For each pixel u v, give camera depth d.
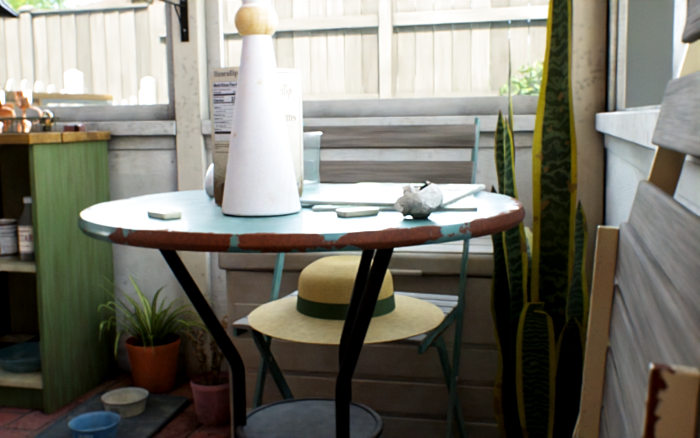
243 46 0.933
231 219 0.905
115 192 2.557
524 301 1.359
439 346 1.391
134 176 2.533
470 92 2.290
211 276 2.500
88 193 2.408
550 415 1.363
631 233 0.549
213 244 0.793
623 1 2.001
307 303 1.421
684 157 0.609
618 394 0.516
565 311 1.359
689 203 0.797
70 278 2.324
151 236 0.823
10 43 6.887
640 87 1.664
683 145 0.464
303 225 0.844
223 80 1.040
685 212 0.412
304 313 1.429
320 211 0.970
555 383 1.386
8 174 2.609
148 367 2.371
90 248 2.422
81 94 2.626
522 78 2.247
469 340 1.805
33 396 2.279
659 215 0.483
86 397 2.371
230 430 2.101
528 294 1.502
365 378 1.877
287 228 0.822
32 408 2.286
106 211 1.008
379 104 2.324
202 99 2.427
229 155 0.943
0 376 2.292
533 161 1.465
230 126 1.041
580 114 2.129
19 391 2.290
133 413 2.196
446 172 1.584
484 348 1.806
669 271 0.405
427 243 0.823
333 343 1.295
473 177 1.572
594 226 2.151
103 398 2.222
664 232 0.450
